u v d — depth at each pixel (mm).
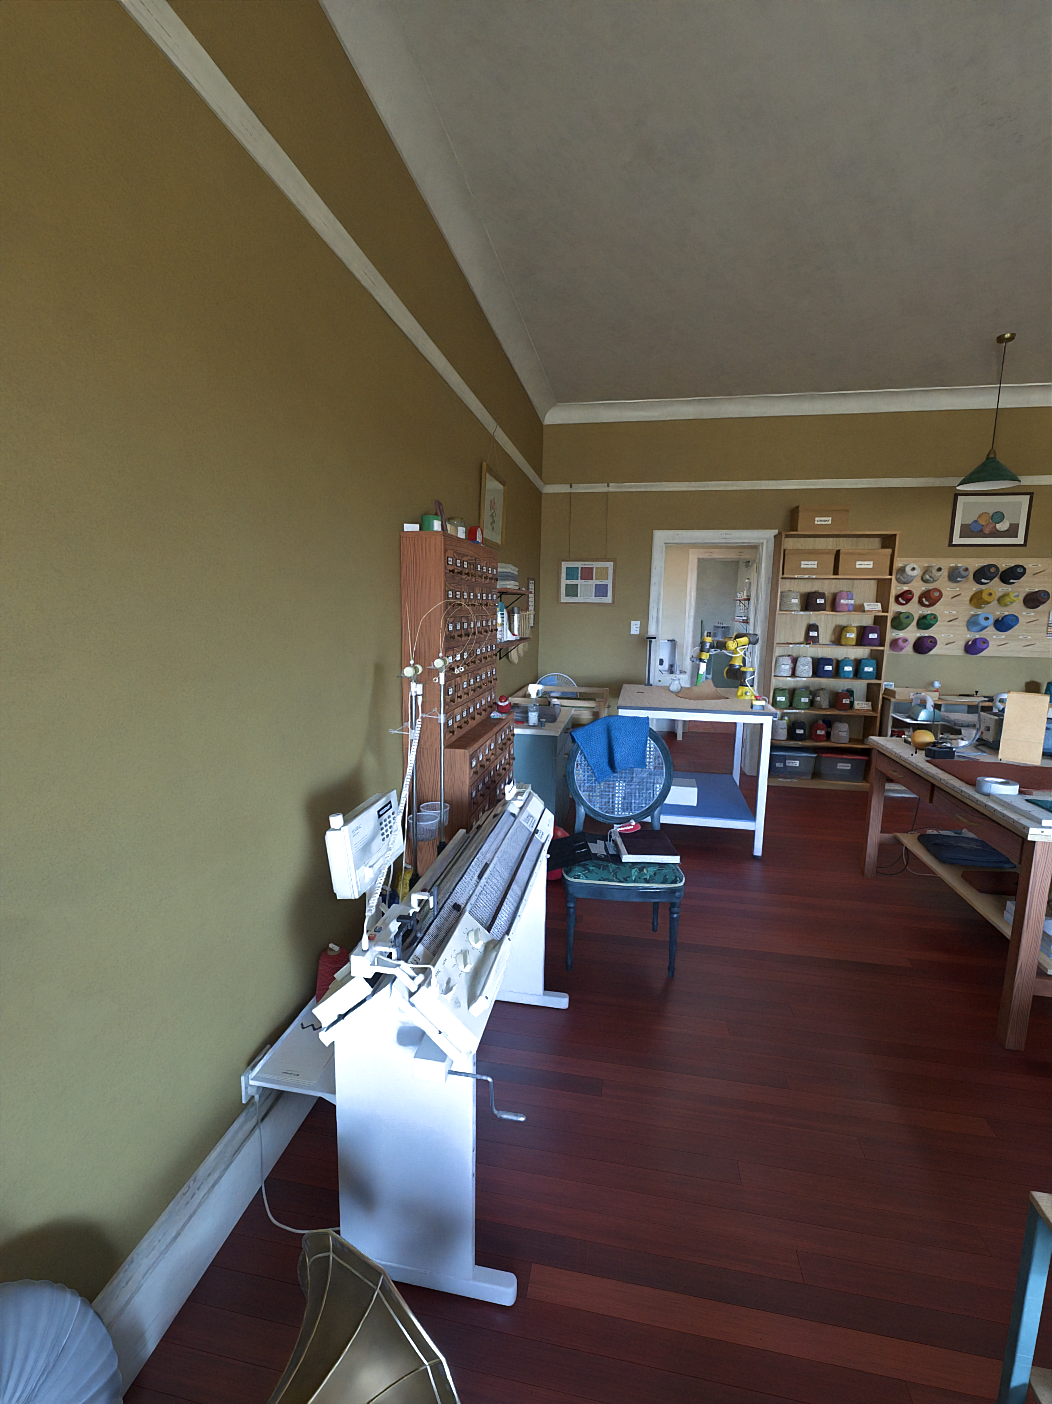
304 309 1681
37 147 939
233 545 1433
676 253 3089
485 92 2134
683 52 1967
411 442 2489
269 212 1510
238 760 1487
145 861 1214
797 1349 1287
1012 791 2363
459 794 2515
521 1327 1319
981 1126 1853
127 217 1105
